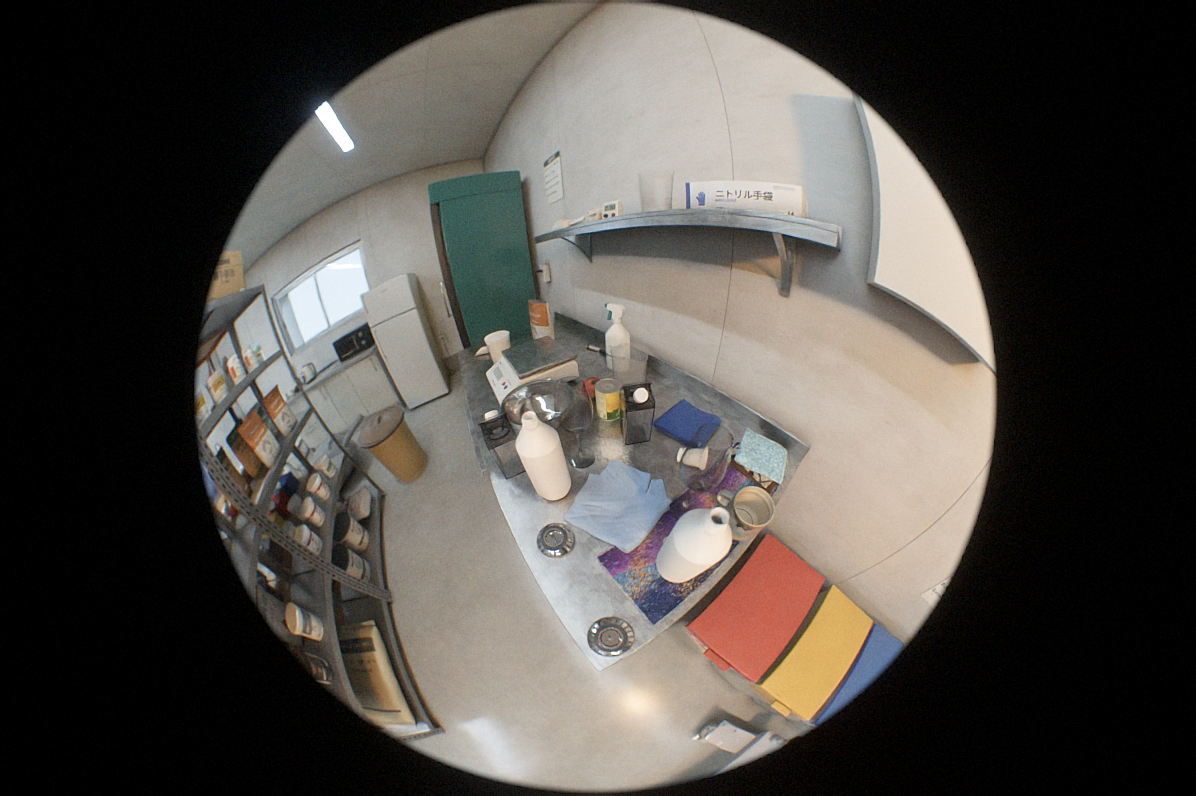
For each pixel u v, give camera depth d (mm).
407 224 1659
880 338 233
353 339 1599
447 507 1299
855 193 133
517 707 333
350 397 1726
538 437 382
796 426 504
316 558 343
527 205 1305
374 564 763
